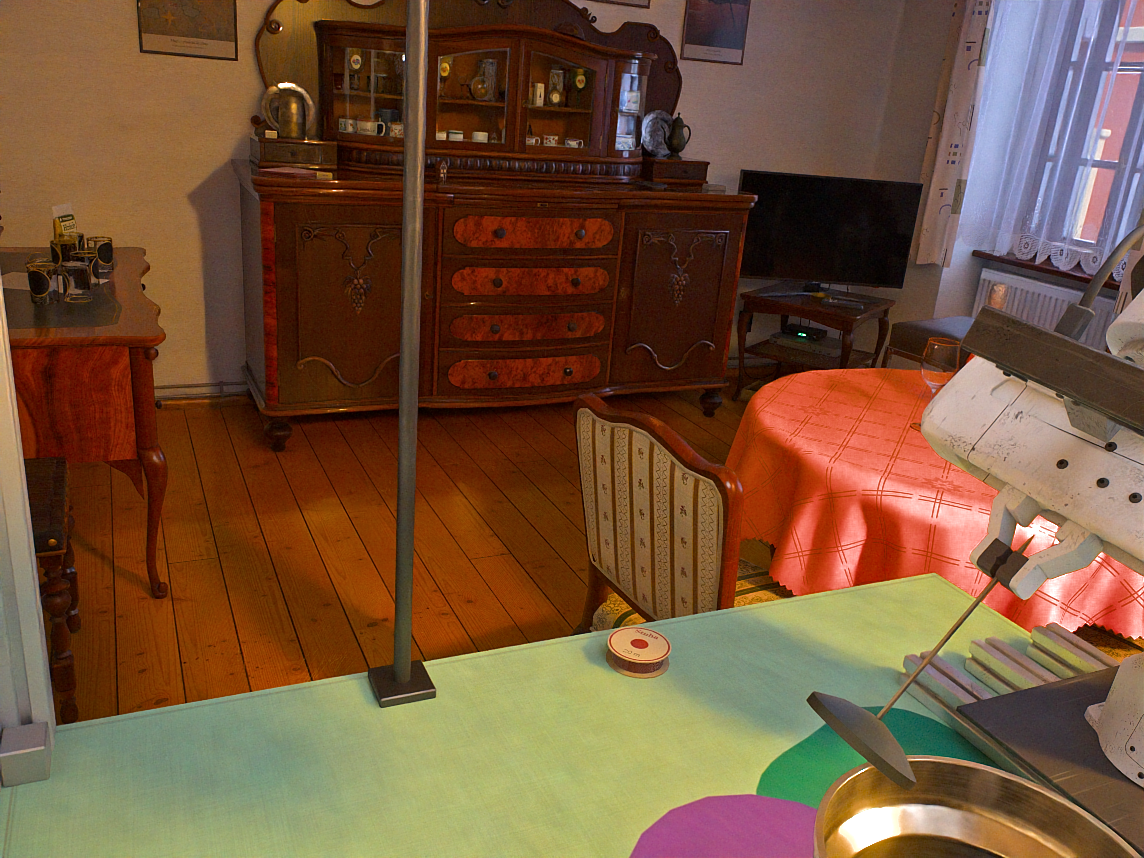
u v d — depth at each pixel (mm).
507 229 3712
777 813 892
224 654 2437
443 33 3636
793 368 5442
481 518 3315
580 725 992
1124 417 441
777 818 886
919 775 645
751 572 2104
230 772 885
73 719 2132
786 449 1998
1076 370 465
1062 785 892
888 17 4929
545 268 3833
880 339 4872
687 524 1576
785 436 2033
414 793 878
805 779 941
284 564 2899
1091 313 482
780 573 1969
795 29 4724
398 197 3536
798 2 4681
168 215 3823
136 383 2439
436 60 3678
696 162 4394
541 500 3499
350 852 806
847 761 972
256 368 3816
